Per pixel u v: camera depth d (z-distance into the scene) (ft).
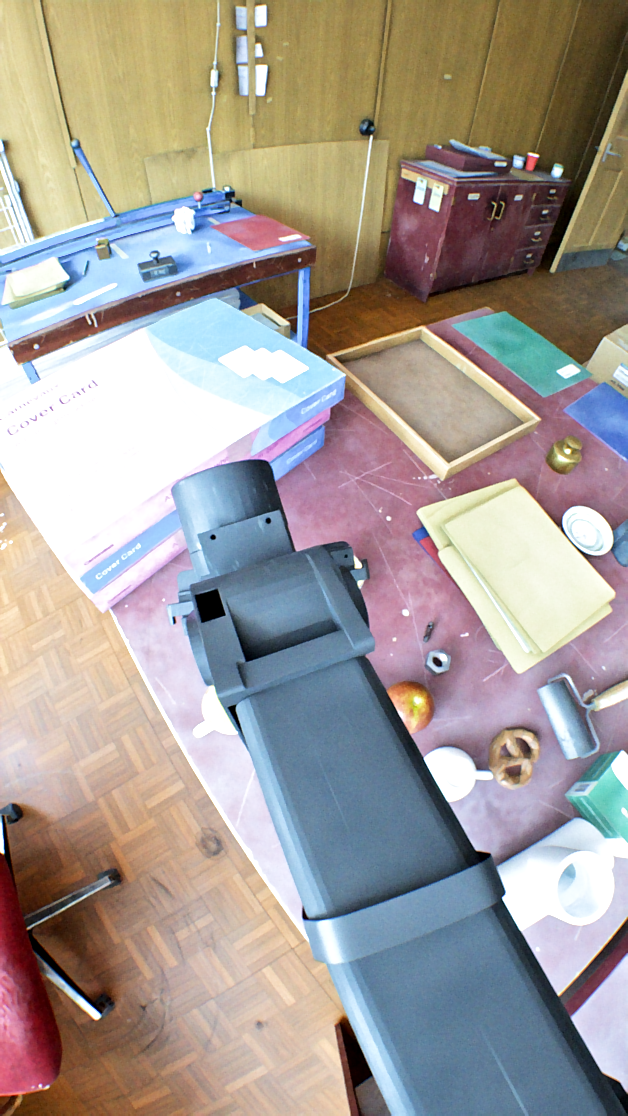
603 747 1.630
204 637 0.504
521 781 1.523
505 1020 0.228
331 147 5.850
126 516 1.525
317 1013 2.565
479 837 1.445
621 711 1.717
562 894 1.197
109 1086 2.033
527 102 6.762
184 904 3.010
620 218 9.321
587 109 7.578
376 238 7.757
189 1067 2.225
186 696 1.702
